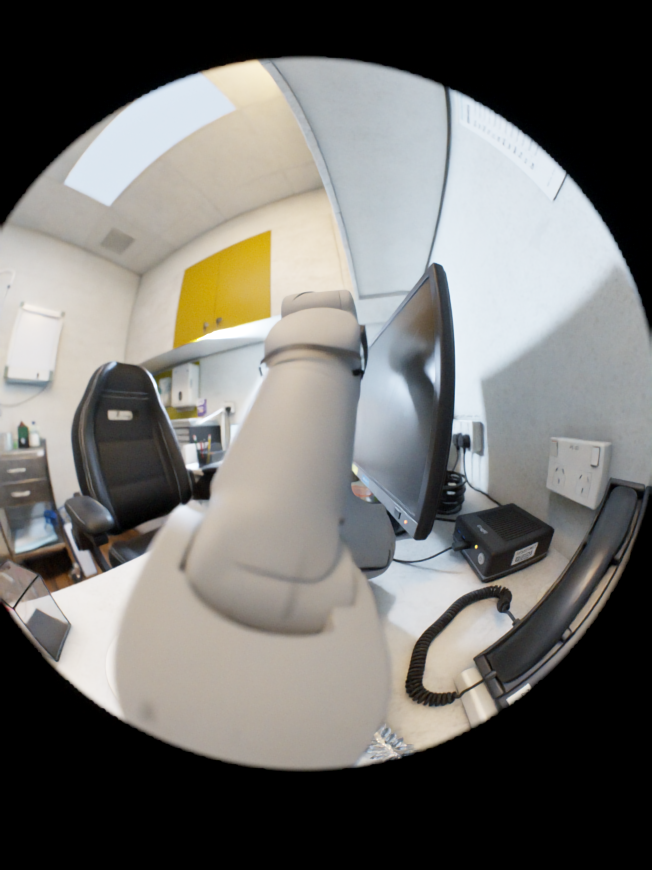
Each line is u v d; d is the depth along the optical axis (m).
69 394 1.026
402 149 0.183
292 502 0.070
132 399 0.728
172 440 0.835
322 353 0.119
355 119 0.123
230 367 1.565
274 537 0.061
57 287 0.722
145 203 0.771
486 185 0.132
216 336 1.286
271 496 0.070
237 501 0.067
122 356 1.544
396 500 0.252
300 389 0.101
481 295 0.349
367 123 0.129
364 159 0.239
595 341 0.070
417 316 0.252
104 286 1.206
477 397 0.474
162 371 1.844
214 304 1.202
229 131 0.410
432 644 0.097
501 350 0.324
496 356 0.349
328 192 0.347
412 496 0.218
